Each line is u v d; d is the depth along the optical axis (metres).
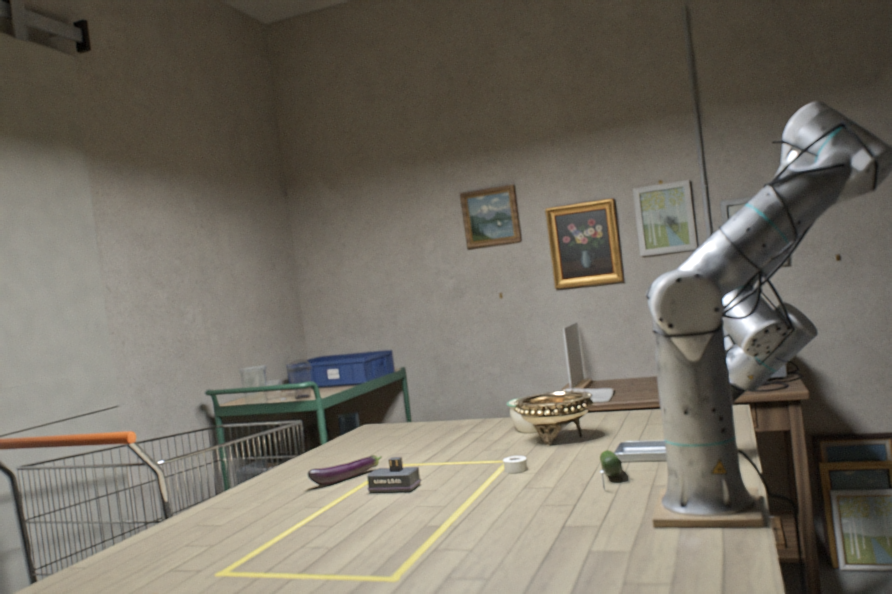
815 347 2.985
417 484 1.747
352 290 3.680
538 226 3.342
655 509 1.342
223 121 3.337
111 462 2.445
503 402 3.448
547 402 2.153
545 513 1.446
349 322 3.697
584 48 3.225
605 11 3.185
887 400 2.909
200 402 2.996
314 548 1.403
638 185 3.182
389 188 3.579
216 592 1.240
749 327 1.501
